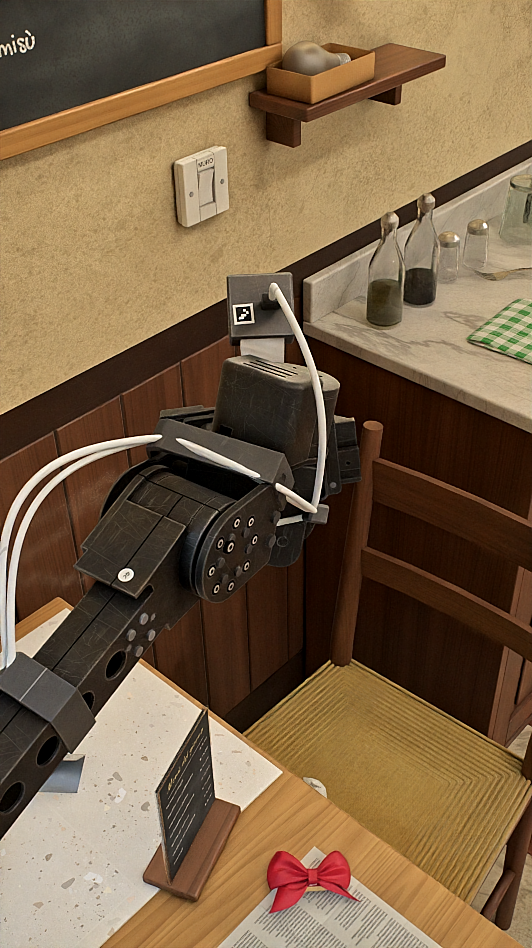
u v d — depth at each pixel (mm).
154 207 1246
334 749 1465
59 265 1171
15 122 1035
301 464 601
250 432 584
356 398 1585
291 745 1471
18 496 521
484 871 1308
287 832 1045
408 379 1472
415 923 966
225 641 1808
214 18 1177
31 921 970
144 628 530
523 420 1360
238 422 587
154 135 1198
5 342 1158
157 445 574
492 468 1457
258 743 1475
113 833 1044
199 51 1180
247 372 577
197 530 534
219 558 540
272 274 640
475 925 963
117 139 1159
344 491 1716
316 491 596
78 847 1032
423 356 1477
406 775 1428
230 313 636
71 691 490
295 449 585
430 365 1457
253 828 1049
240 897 989
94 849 1030
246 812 1064
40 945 952
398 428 1552
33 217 1116
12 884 1001
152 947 951
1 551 510
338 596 1525
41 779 494
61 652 508
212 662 1804
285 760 1452
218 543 533
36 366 1208
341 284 1574
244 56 1230
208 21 1172
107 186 1176
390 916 971
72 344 1237
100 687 512
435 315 1573
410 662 1818
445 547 1607
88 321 1241
